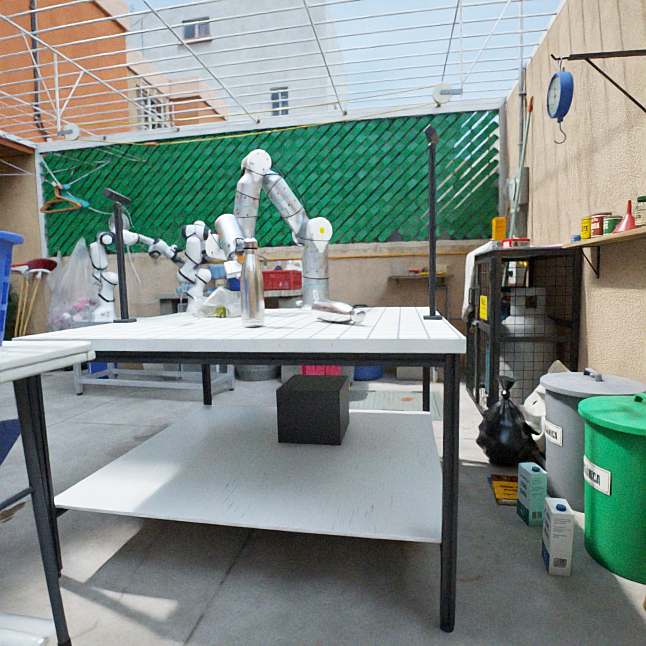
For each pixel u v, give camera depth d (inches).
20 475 76.44
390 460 59.06
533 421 74.37
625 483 45.06
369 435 68.94
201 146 163.22
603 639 38.27
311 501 48.42
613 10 68.98
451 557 39.25
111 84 224.10
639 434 42.95
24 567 50.58
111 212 173.10
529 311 91.77
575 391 57.89
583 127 82.68
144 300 173.22
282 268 161.76
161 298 148.70
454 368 37.39
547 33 101.13
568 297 92.07
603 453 47.01
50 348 34.05
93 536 57.25
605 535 47.57
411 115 148.30
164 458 61.40
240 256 66.25
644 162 61.89
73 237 177.15
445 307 152.88
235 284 145.81
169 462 59.97
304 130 155.95
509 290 114.19
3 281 33.88
